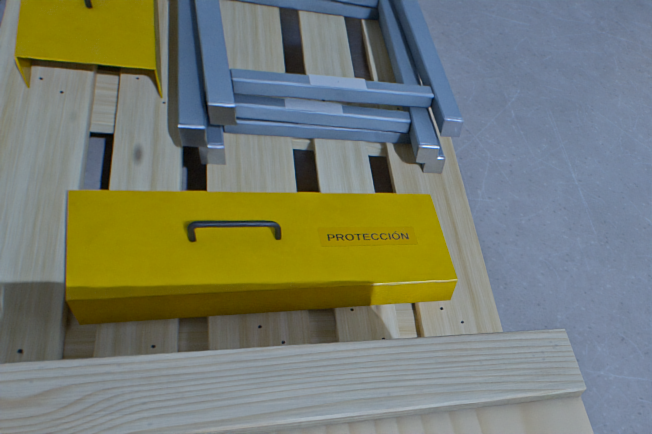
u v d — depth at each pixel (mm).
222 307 886
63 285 850
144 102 1063
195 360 449
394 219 1029
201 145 999
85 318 820
